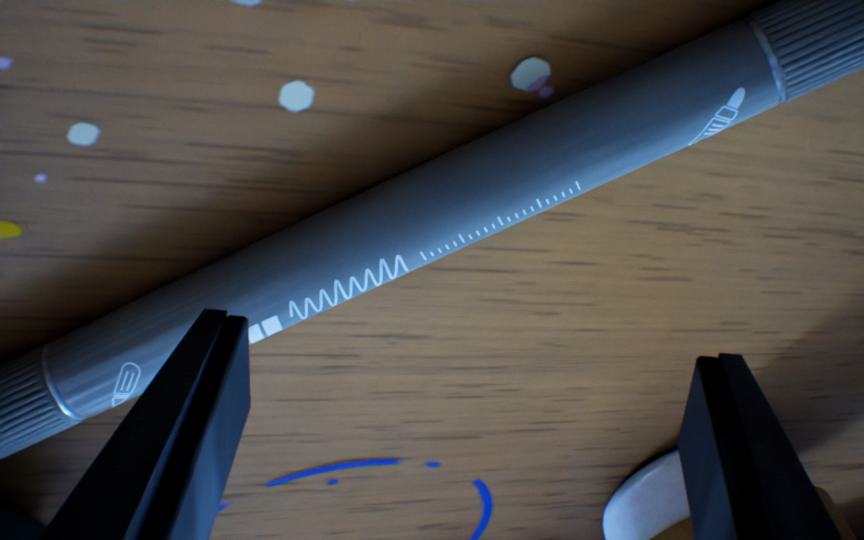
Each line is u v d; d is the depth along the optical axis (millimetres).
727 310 186
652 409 207
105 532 71
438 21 121
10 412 138
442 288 160
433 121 133
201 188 131
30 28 107
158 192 130
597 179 131
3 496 172
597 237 160
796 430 235
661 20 130
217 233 138
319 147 131
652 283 174
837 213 173
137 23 110
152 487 77
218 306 134
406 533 221
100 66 113
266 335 138
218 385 90
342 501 203
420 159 138
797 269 182
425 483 206
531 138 129
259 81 121
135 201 130
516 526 233
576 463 216
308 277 133
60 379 137
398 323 163
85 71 113
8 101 113
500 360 179
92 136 120
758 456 84
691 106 127
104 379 137
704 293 180
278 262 133
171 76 117
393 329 164
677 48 130
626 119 127
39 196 125
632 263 168
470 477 209
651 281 173
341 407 177
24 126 116
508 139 130
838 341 208
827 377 219
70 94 115
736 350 198
